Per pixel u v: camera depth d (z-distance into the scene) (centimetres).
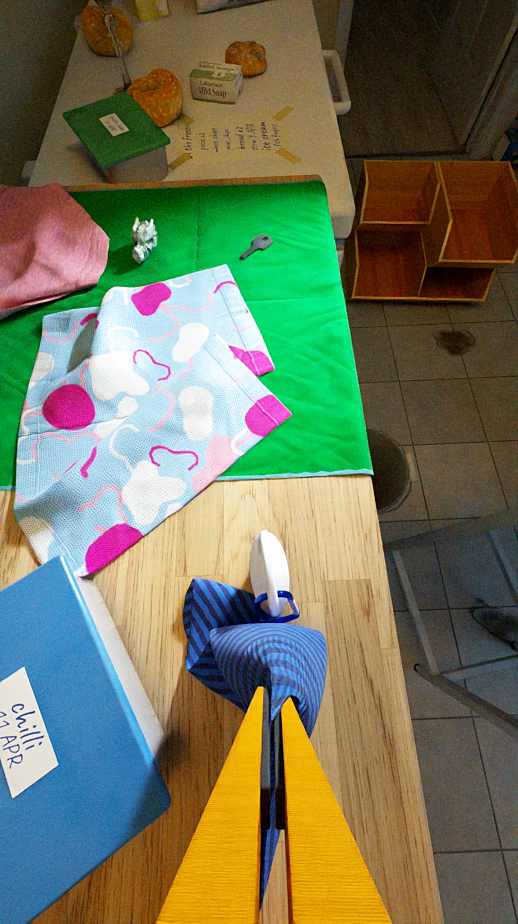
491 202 139.5
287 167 55.9
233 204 43.6
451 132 200.8
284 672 10.0
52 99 80.1
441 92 210.6
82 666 20.4
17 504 29.2
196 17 75.9
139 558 28.0
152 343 35.4
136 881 21.0
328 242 40.7
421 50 236.2
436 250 128.7
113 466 29.8
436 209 130.1
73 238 40.1
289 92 64.1
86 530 28.6
